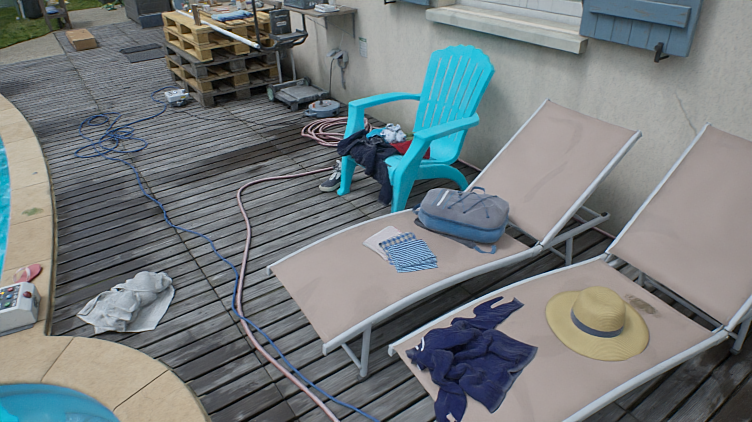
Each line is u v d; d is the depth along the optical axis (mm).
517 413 1430
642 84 2313
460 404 1474
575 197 2193
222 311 2297
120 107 4823
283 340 2130
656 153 2366
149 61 6339
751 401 1777
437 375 1512
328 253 2117
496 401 1462
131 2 8602
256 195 3223
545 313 1742
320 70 4912
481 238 2124
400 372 1964
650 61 2246
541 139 2471
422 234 2215
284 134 4085
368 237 2186
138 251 2726
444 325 1733
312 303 1895
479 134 3346
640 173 2469
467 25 3027
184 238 2821
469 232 2132
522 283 1883
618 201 2626
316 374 1968
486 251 2122
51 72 6096
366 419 1786
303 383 1931
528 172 2411
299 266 2076
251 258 2640
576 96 2633
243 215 2989
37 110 4855
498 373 1537
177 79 5440
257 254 2669
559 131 2436
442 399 1508
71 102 5023
